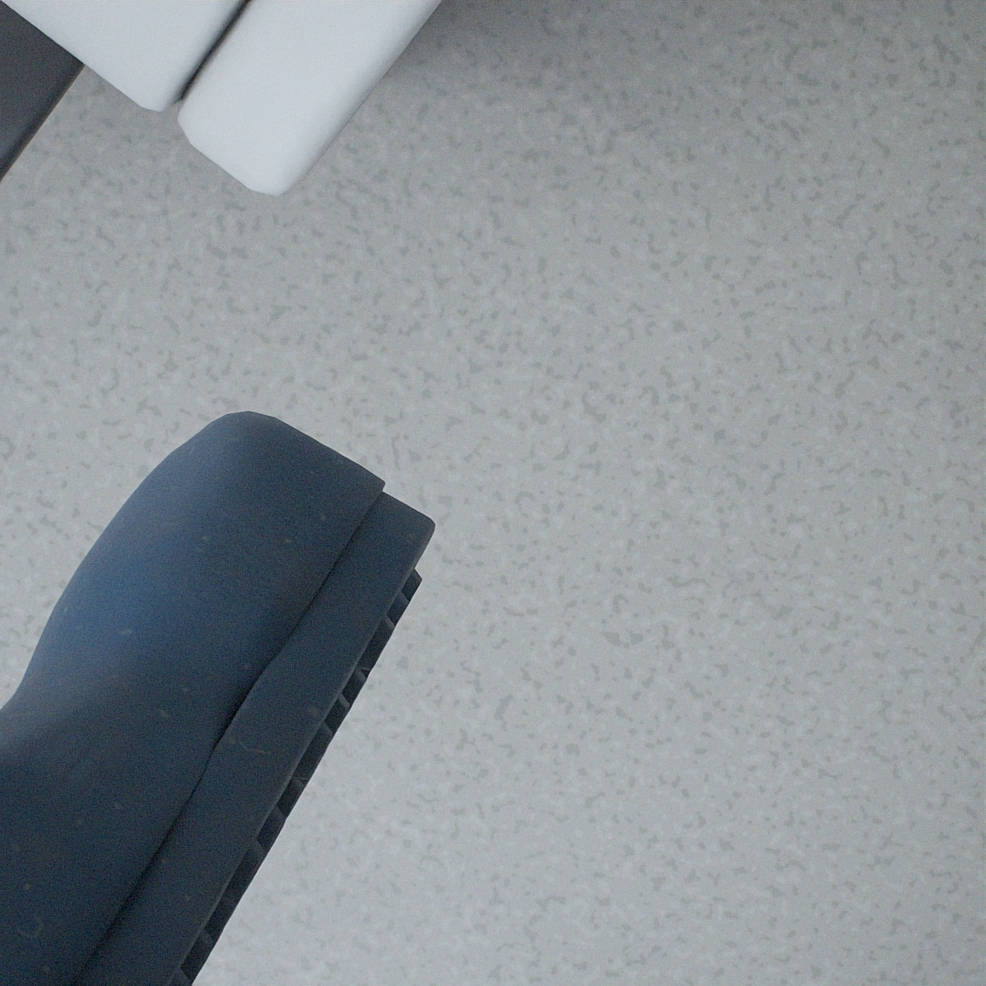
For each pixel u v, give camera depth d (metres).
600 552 0.338
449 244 0.330
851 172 0.327
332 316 0.332
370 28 0.214
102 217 0.330
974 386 0.333
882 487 0.336
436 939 0.350
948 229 0.329
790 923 0.348
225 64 0.222
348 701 0.142
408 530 0.144
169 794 0.125
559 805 0.345
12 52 0.260
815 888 0.347
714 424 0.334
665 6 0.323
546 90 0.326
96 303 0.332
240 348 0.333
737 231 0.329
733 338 0.332
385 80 0.326
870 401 0.333
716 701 0.342
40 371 0.334
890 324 0.331
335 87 0.219
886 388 0.333
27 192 0.329
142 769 0.126
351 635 0.137
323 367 0.334
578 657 0.341
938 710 0.342
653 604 0.339
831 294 0.330
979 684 0.341
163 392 0.335
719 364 0.333
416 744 0.344
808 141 0.326
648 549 0.338
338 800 0.346
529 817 0.346
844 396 0.333
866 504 0.336
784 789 0.345
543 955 0.350
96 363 0.334
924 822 0.345
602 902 0.348
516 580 0.339
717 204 0.328
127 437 0.336
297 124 0.222
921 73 0.324
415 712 0.343
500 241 0.330
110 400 0.335
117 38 0.223
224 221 0.330
